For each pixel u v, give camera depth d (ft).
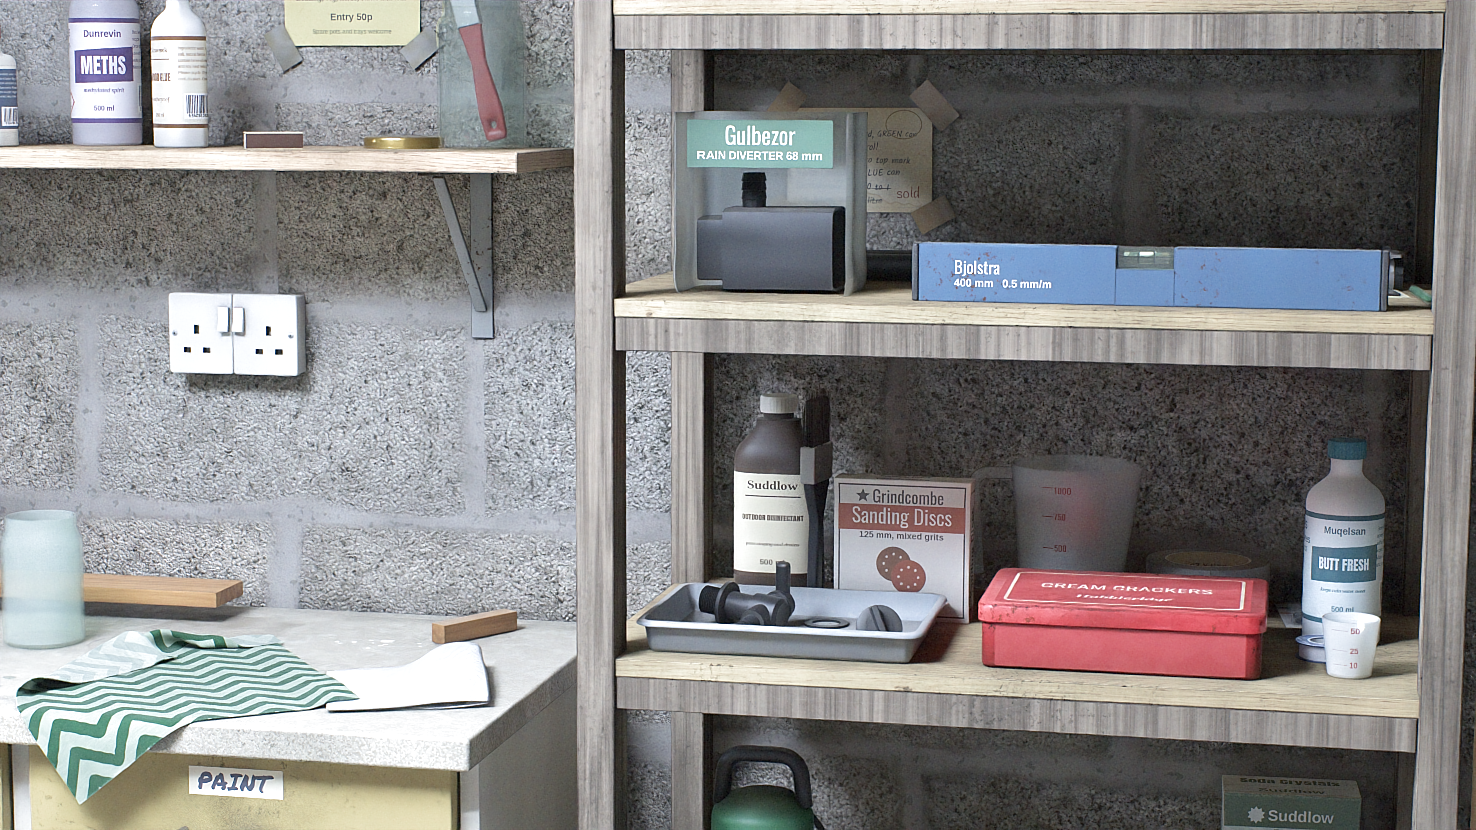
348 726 7.471
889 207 8.523
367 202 8.915
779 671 7.369
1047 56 8.362
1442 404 6.873
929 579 7.982
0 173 9.202
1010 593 7.477
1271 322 6.951
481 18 8.470
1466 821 8.384
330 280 8.980
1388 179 8.185
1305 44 6.840
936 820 8.767
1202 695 7.119
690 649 7.532
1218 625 7.194
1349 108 8.175
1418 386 8.014
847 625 7.865
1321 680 7.225
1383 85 8.145
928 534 7.964
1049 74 8.368
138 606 9.177
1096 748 8.616
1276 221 8.276
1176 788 8.573
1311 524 7.654
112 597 8.913
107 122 8.737
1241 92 8.241
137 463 9.227
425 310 8.919
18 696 7.711
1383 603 8.355
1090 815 8.650
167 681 7.996
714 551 8.811
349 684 7.915
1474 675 8.321
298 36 8.883
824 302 7.235
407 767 7.378
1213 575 7.984
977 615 8.099
